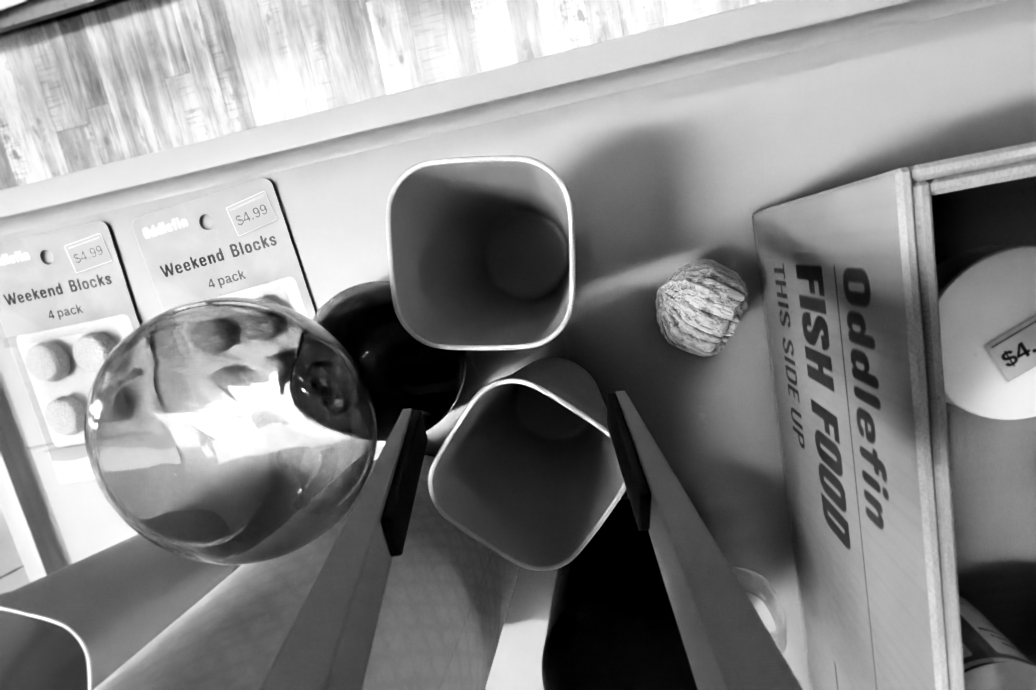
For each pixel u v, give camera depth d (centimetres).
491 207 23.5
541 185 18.7
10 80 111.3
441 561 21.6
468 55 100.4
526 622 30.4
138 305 29.4
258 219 27.4
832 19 22.2
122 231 28.7
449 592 20.6
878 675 18.7
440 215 20.3
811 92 23.8
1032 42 22.5
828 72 23.5
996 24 22.5
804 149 24.2
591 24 97.1
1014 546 26.1
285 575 18.0
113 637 22.7
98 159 112.4
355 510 8.3
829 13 22.1
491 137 25.6
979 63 22.9
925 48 23.0
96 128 111.2
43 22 108.2
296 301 28.1
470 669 19.7
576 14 97.1
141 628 24.2
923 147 23.7
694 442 27.3
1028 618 26.7
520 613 30.3
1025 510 25.7
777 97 24.0
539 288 26.4
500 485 22.0
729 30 22.6
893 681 17.5
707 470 27.5
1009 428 25.1
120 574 24.7
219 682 13.6
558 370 22.2
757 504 27.6
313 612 6.6
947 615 14.2
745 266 25.5
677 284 22.7
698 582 6.8
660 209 25.4
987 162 12.0
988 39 22.7
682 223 25.4
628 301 26.4
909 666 16.1
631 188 25.4
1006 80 22.9
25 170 114.7
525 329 19.3
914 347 13.0
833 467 19.7
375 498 8.5
